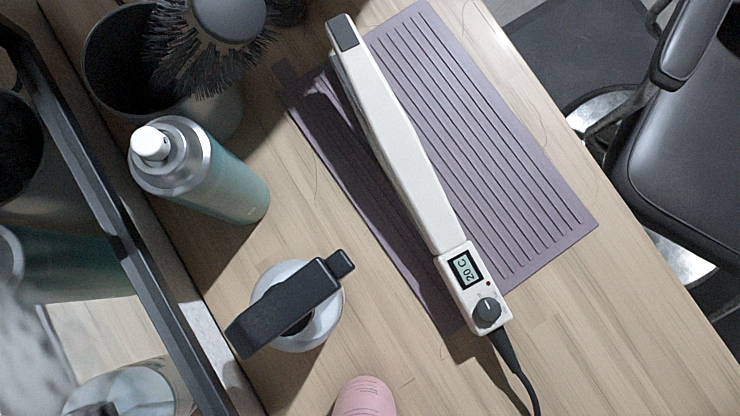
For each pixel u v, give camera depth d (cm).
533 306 47.0
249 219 45.3
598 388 45.9
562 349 46.4
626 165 82.5
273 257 47.6
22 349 19.2
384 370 46.0
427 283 47.0
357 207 48.1
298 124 49.4
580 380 46.0
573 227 47.8
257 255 47.6
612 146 85.9
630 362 46.3
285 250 47.7
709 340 46.6
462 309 44.0
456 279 43.2
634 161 82.3
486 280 43.2
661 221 81.8
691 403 45.7
